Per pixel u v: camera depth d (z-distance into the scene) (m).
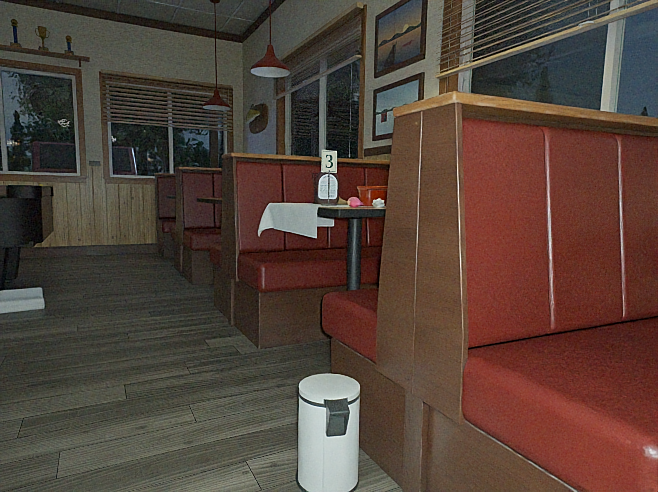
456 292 1.011
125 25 5.674
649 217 1.327
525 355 1.019
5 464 1.378
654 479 0.681
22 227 3.181
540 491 0.871
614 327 1.253
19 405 1.746
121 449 1.454
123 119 5.724
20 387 1.902
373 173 3.027
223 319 2.926
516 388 0.890
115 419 1.641
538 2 2.097
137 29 5.735
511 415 0.898
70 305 3.239
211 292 3.705
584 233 1.203
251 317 2.468
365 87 3.542
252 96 6.013
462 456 1.053
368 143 3.531
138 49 5.762
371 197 1.927
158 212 5.804
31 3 5.232
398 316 1.210
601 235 1.233
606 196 1.243
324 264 2.425
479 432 1.003
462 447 1.052
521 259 1.101
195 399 1.800
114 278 4.244
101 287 3.846
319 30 4.040
